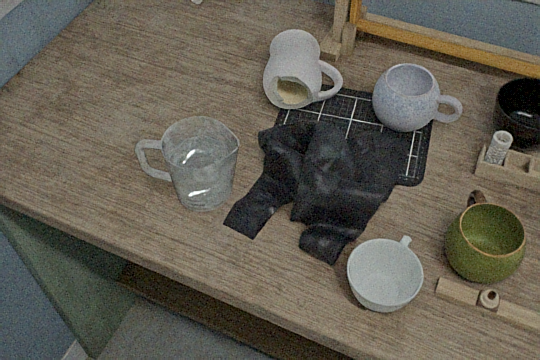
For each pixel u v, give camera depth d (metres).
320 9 1.116
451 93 0.969
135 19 1.112
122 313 1.670
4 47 0.992
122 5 1.140
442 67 1.008
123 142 0.922
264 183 0.859
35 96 0.990
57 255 1.278
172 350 1.628
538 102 0.903
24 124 0.951
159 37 1.077
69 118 0.957
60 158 0.905
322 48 1.019
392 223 0.816
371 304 0.685
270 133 0.868
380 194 0.757
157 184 0.869
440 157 0.886
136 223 0.827
